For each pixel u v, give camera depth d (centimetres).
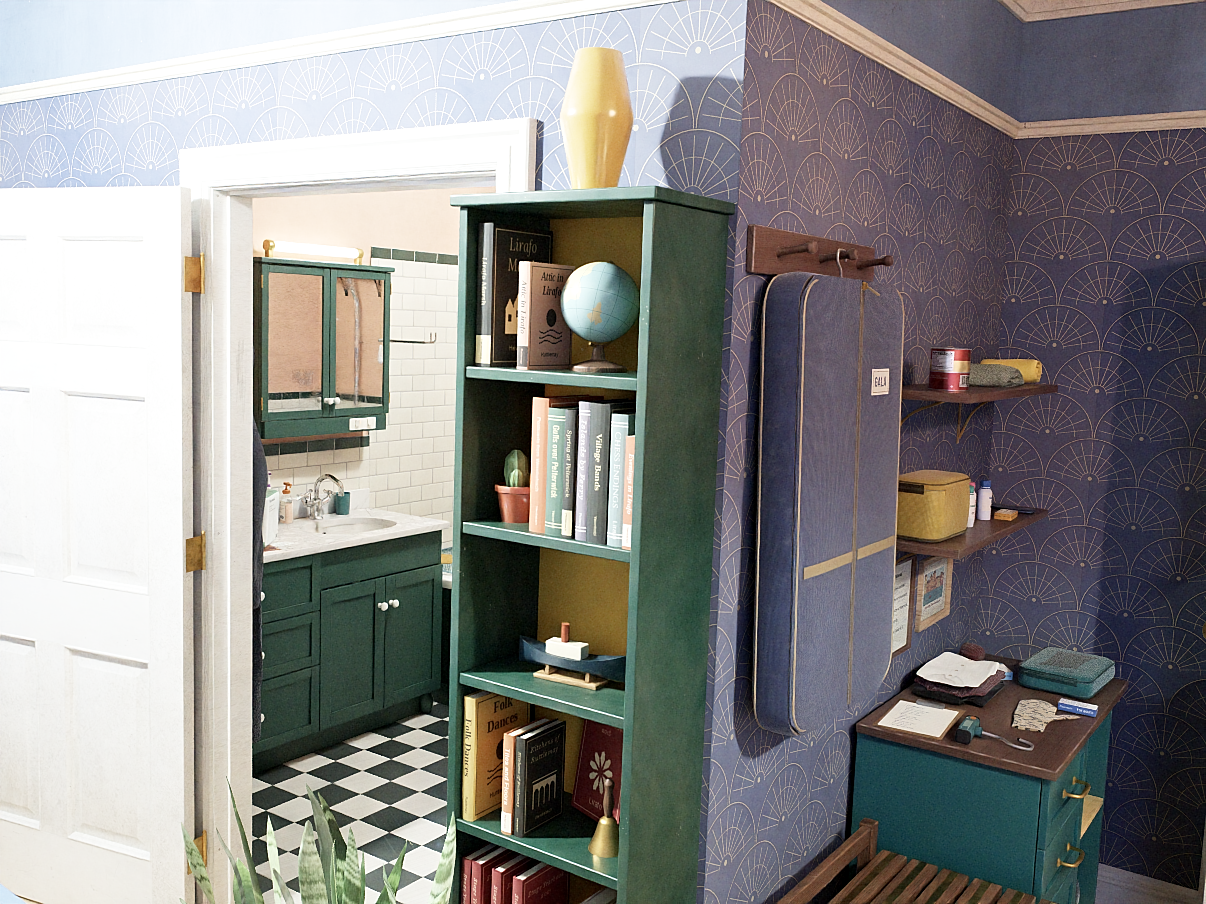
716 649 216.6
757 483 217.6
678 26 211.5
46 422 310.5
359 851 368.9
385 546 465.3
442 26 242.8
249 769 320.4
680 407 200.2
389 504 533.4
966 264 319.2
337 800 406.7
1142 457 331.6
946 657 310.9
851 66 242.5
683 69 211.5
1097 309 335.7
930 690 295.7
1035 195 343.4
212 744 311.1
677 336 197.1
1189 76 317.7
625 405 201.3
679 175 213.7
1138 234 327.9
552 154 230.3
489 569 225.5
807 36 224.0
